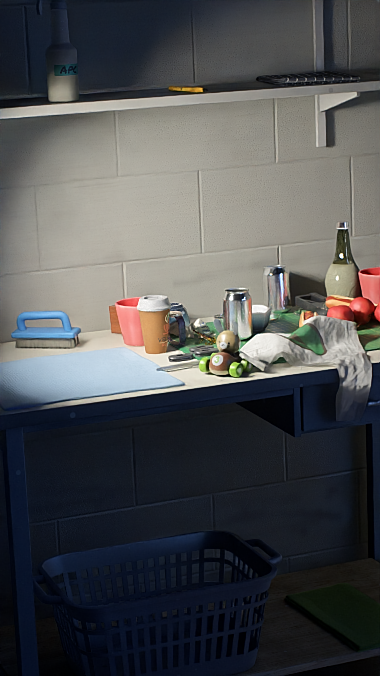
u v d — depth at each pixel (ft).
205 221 13.127
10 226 12.541
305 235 13.477
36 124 12.464
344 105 13.379
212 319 13.172
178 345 12.277
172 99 11.980
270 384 11.305
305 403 11.557
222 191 13.131
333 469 13.994
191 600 11.537
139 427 13.258
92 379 11.385
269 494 13.815
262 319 12.506
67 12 12.383
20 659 11.144
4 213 12.505
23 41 12.303
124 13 12.548
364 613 12.836
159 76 12.748
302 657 12.153
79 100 11.914
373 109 13.482
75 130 12.586
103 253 12.861
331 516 14.079
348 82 12.513
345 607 12.969
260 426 13.659
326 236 13.550
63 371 11.638
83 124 12.600
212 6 12.802
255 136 13.145
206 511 13.628
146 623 11.466
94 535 13.296
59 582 13.264
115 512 13.325
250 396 11.403
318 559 14.115
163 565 12.557
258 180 13.228
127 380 11.306
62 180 12.624
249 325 12.300
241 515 13.756
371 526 14.030
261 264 13.379
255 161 13.186
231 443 13.590
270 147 13.211
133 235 12.924
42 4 12.308
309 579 13.663
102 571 12.393
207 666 11.783
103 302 12.938
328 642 12.398
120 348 12.244
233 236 13.241
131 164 12.805
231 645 12.378
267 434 13.698
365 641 12.299
